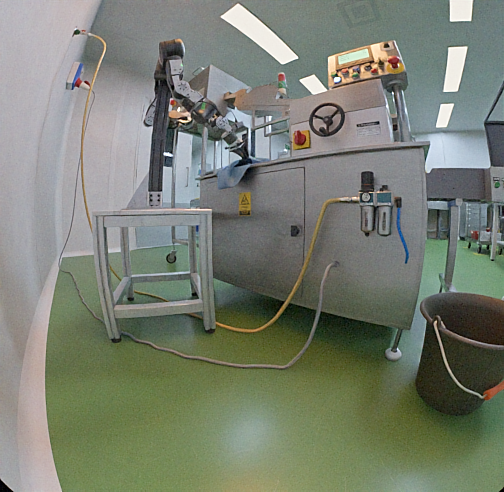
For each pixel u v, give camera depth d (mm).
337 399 376
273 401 391
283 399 396
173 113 934
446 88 1973
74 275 1196
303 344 639
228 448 255
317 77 2585
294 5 1295
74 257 1767
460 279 1057
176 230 2963
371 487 133
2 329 215
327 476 179
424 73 1870
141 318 766
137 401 340
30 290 517
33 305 515
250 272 851
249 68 2464
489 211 2847
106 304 552
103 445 191
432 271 1346
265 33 1741
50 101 691
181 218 646
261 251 806
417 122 3391
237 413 352
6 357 189
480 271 1136
